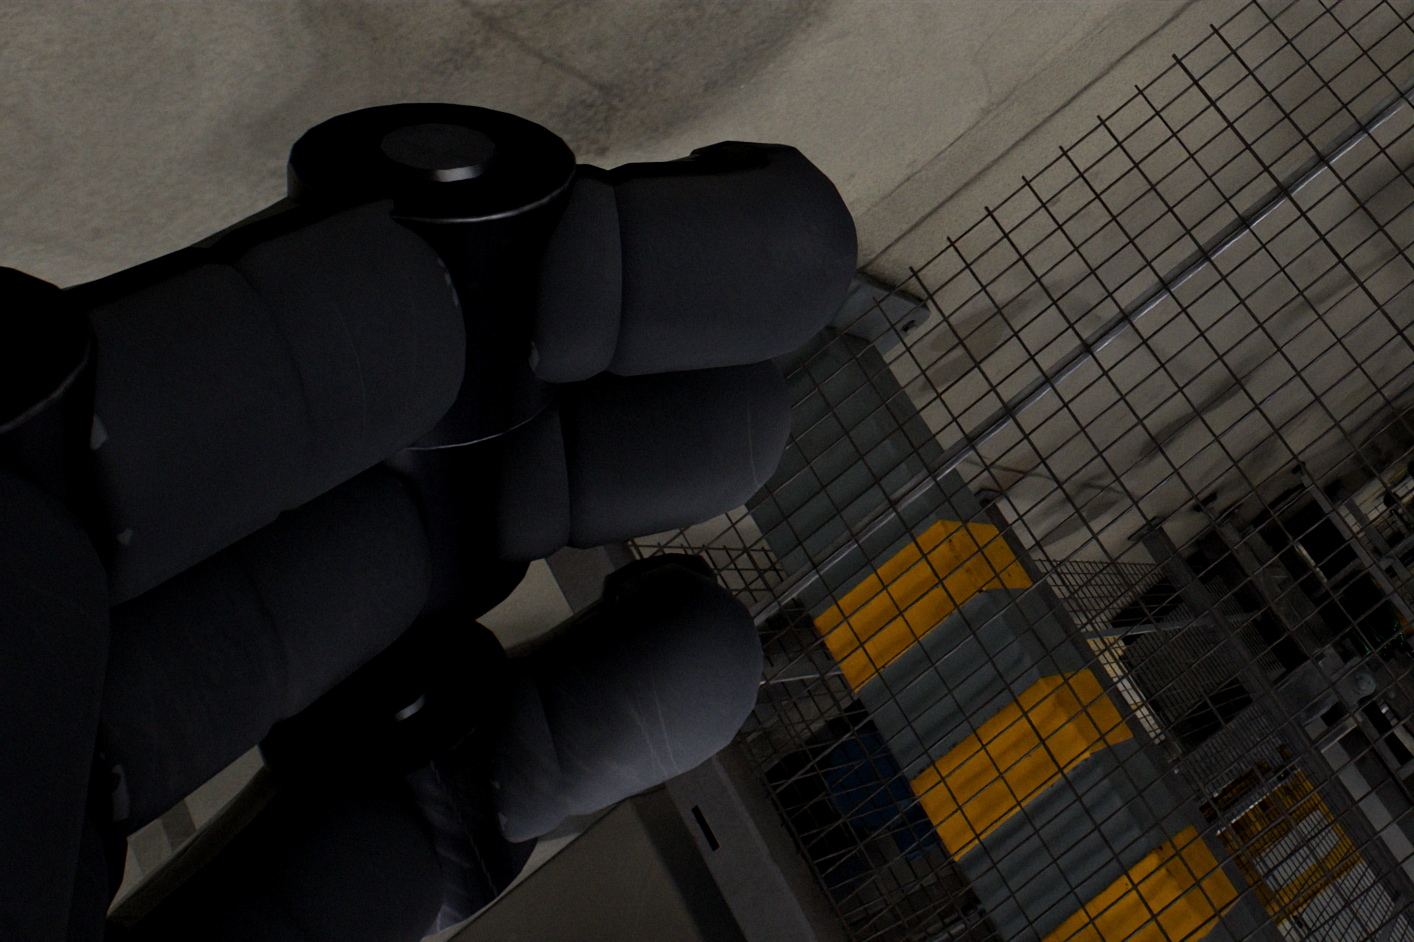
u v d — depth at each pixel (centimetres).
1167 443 354.2
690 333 7.3
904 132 161.5
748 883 144.4
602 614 8.8
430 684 8.1
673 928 212.5
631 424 8.1
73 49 90.9
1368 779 456.5
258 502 5.8
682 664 8.6
